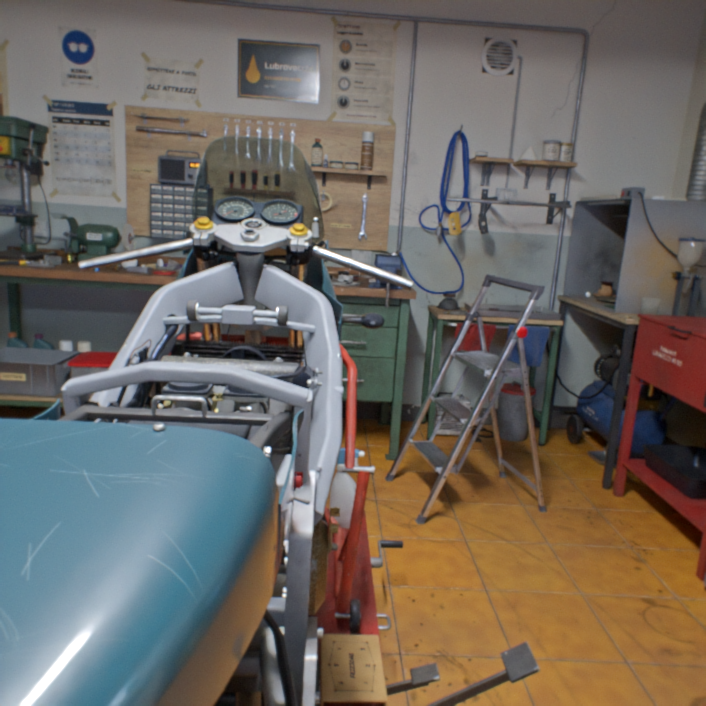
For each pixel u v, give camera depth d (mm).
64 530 298
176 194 3580
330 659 1468
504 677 1419
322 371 1137
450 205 3686
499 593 2174
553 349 3539
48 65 3448
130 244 3395
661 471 2795
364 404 3920
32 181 3568
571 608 2119
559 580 2280
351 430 1604
